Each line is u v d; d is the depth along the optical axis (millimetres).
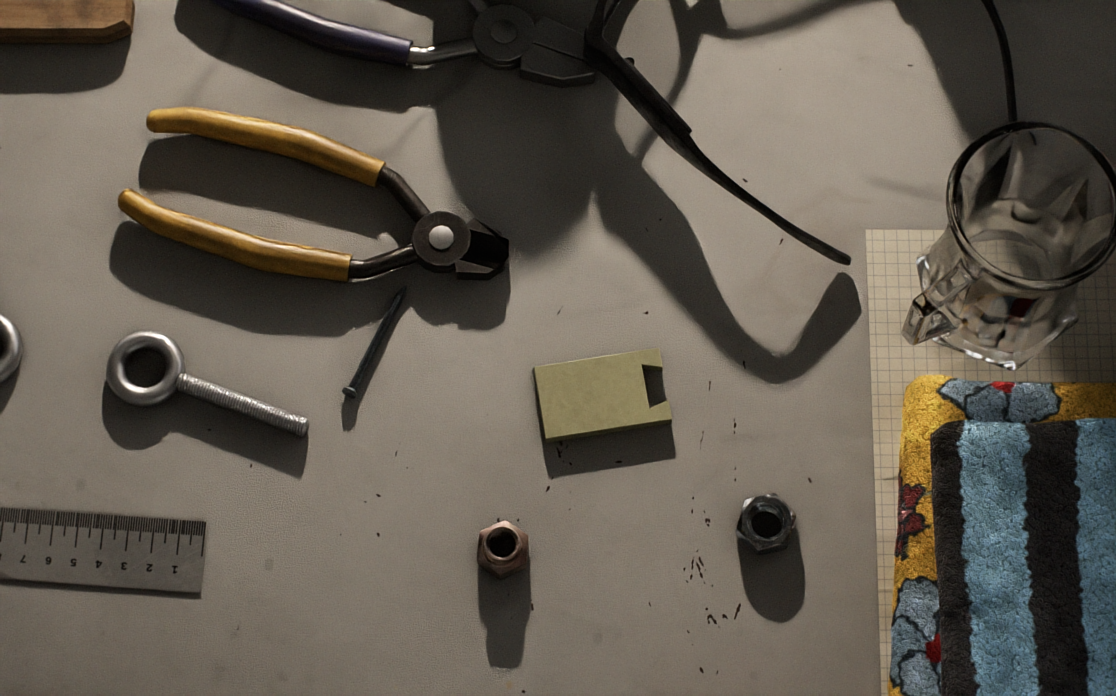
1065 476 1017
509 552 1038
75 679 1022
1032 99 1097
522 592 1033
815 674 1022
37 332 1066
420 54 1093
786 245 1077
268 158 1090
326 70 1102
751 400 1057
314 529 1041
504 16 1097
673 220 1081
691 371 1061
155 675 1023
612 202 1083
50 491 1046
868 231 1078
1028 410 1038
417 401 1057
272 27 1100
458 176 1087
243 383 1059
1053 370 1060
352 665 1024
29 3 1098
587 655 1025
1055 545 1009
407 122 1094
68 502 1044
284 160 1089
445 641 1027
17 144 1092
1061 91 1098
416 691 1021
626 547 1038
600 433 1051
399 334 1066
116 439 1052
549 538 1040
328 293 1071
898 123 1094
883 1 1111
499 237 1069
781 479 1047
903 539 1026
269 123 1082
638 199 1084
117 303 1070
